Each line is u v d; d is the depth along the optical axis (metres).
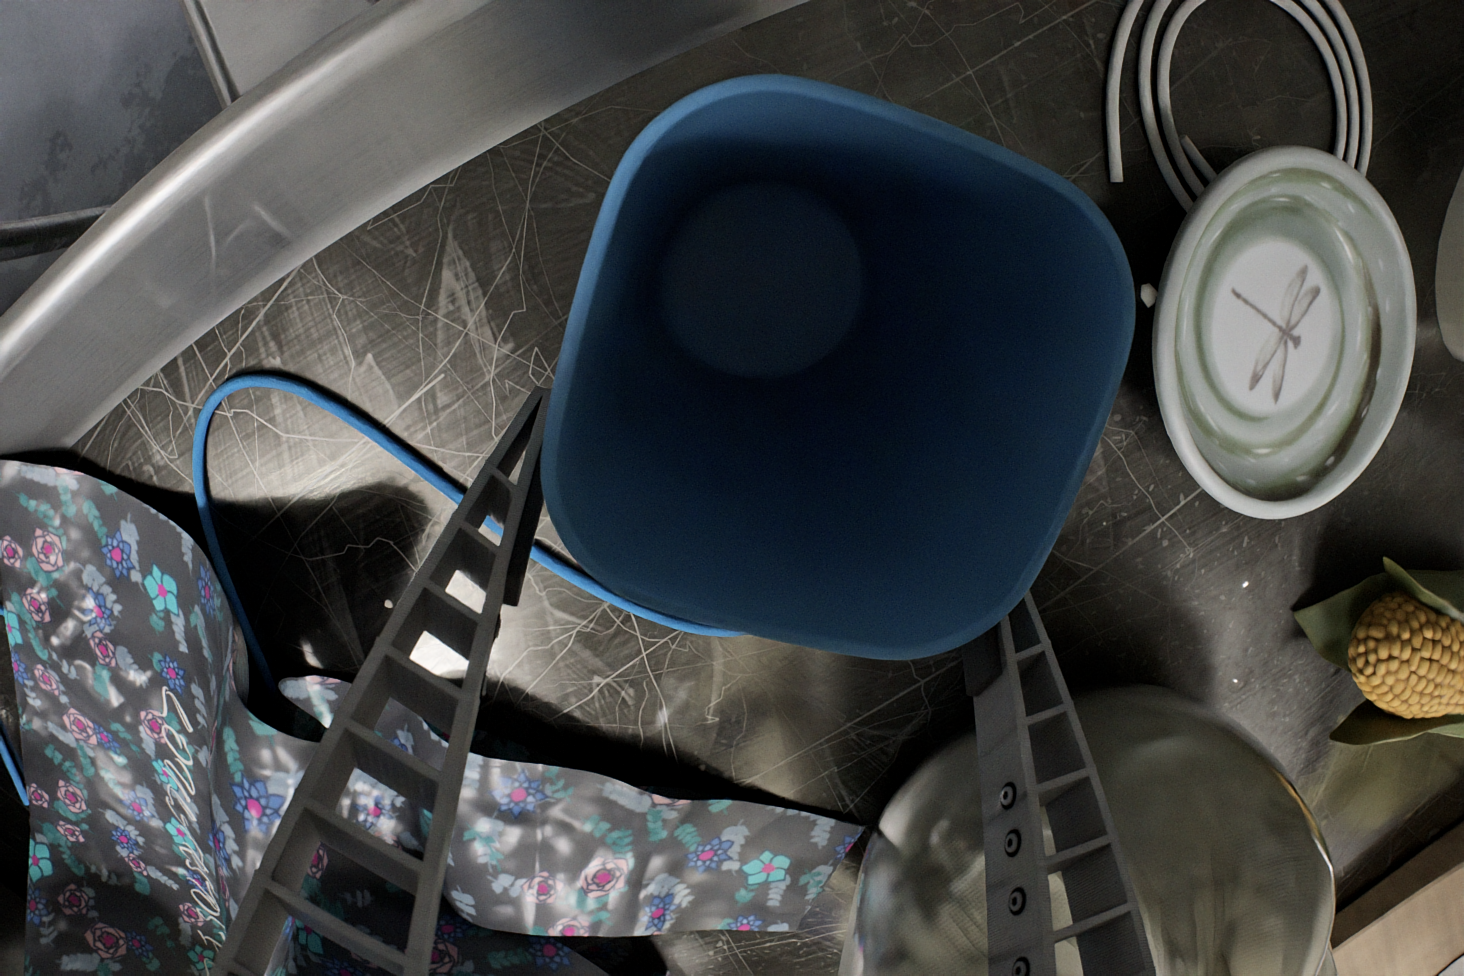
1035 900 0.088
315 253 0.179
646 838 0.229
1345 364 0.191
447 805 0.077
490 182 0.177
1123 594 0.225
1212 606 0.229
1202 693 0.241
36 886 0.222
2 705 0.220
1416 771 0.277
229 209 0.154
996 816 0.102
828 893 0.259
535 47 0.154
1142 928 0.087
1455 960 0.314
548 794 0.218
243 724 0.154
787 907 0.257
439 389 0.193
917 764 0.241
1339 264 0.180
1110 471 0.211
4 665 0.214
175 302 0.169
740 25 0.167
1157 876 0.148
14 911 0.241
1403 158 0.180
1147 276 0.192
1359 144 0.179
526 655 0.220
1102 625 0.228
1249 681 0.242
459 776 0.083
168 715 0.214
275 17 0.682
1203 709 0.195
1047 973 0.080
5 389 0.155
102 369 0.174
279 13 0.681
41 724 0.219
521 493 0.106
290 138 0.145
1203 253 0.178
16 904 0.246
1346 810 0.278
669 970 0.271
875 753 0.238
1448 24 0.166
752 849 0.245
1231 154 0.181
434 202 0.177
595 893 0.228
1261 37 0.168
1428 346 0.203
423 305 0.185
